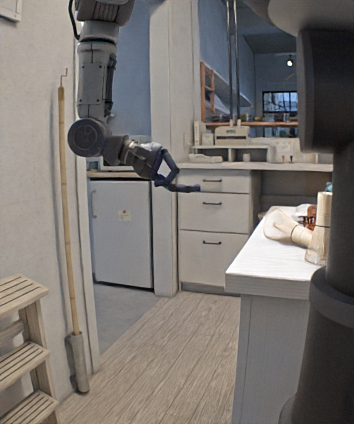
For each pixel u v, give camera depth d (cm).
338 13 18.4
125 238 254.0
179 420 123.0
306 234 60.3
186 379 150.2
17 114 106.2
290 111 916.3
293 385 52.6
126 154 51.9
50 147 123.0
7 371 87.1
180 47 237.7
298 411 26.0
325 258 51.0
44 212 122.4
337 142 21.2
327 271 24.9
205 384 145.9
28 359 94.4
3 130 101.4
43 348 101.0
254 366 54.7
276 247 63.2
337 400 21.8
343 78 18.6
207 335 190.4
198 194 235.7
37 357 96.3
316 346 23.9
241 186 223.7
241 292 50.3
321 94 19.3
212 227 235.9
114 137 50.9
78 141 50.7
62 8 119.5
